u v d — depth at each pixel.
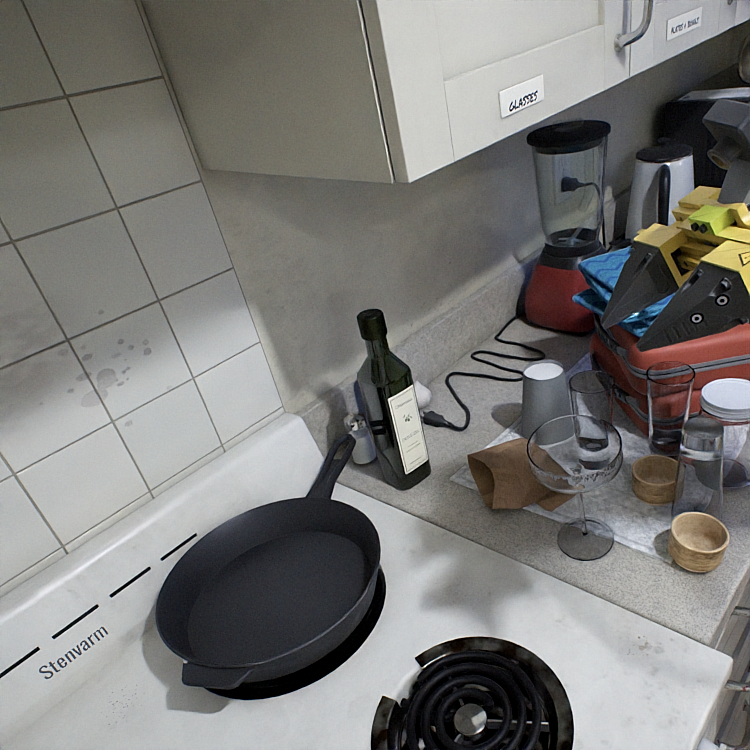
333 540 0.873
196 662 0.687
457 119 0.650
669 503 0.863
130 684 0.760
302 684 0.722
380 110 0.596
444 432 1.081
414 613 0.780
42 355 0.714
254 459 0.911
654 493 0.848
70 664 0.758
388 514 0.932
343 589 0.800
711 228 0.435
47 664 0.743
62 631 0.751
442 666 0.705
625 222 1.703
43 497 0.751
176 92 0.755
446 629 0.755
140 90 0.726
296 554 0.862
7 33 0.630
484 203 1.253
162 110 0.748
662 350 0.888
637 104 1.636
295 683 0.725
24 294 0.687
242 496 0.898
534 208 1.392
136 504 0.838
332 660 0.742
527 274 1.396
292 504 0.886
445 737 0.635
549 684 0.680
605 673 0.683
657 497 0.850
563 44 0.759
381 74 0.575
